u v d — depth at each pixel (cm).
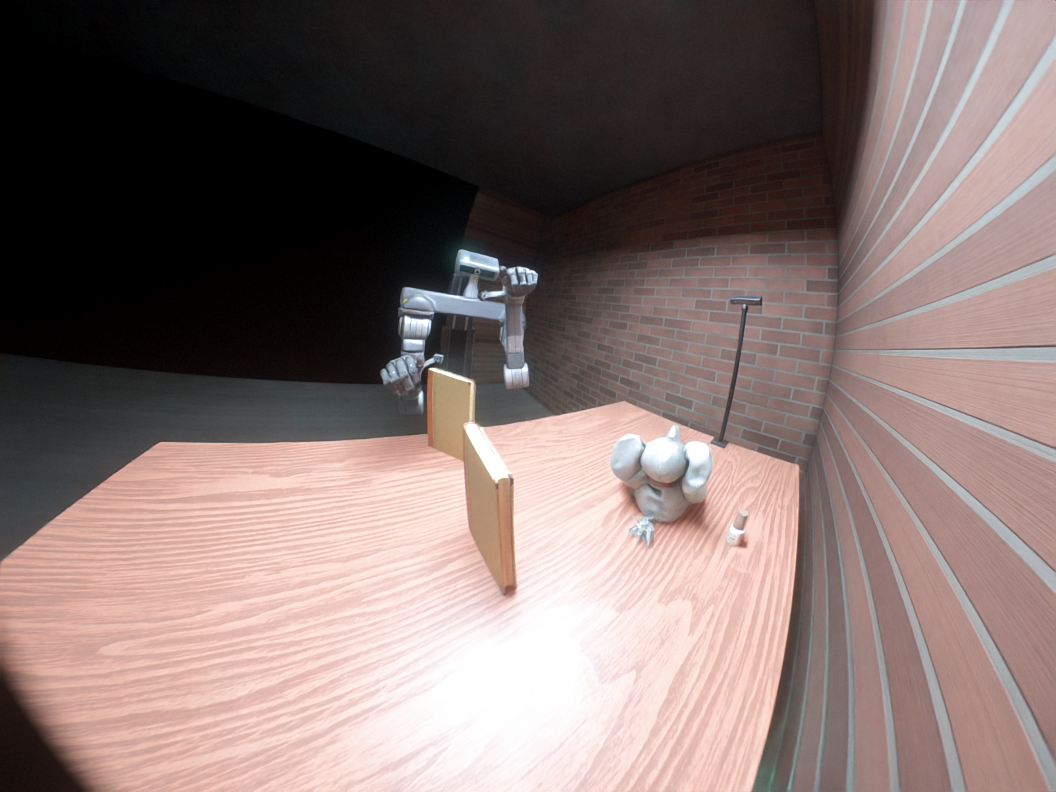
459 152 159.2
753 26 52.6
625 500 42.5
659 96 102.2
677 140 136.3
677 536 33.0
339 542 13.4
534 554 25.2
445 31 56.7
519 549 25.4
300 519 12.3
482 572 19.6
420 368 37.7
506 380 68.9
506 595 17.5
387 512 22.0
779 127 101.7
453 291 85.2
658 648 13.6
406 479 30.4
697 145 137.1
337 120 89.3
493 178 206.1
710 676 10.0
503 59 78.9
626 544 30.4
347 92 70.7
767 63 67.0
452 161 171.7
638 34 66.9
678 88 94.5
